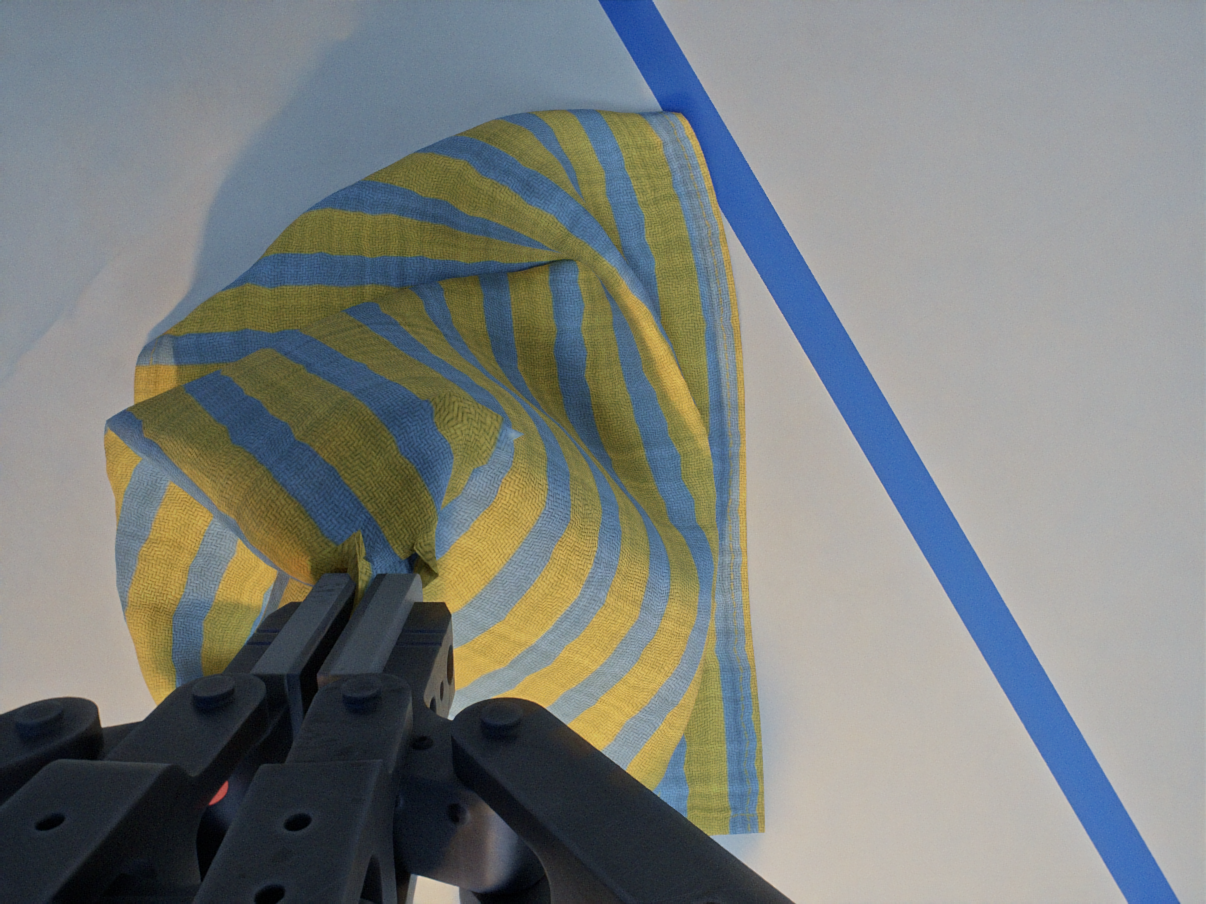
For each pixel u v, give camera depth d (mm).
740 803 271
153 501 231
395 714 109
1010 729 276
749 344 272
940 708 275
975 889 275
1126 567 276
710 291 270
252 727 110
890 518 274
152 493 231
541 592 203
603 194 264
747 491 273
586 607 212
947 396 274
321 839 80
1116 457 276
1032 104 275
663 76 271
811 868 274
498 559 195
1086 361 276
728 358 271
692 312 270
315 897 73
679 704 241
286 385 192
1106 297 276
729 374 271
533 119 252
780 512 273
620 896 80
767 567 273
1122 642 277
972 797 275
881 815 274
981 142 274
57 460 266
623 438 259
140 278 266
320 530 161
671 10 271
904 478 274
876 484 274
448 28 269
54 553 266
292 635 130
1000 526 275
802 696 273
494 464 183
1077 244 276
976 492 275
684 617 233
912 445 274
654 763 243
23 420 265
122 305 266
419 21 269
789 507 273
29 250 265
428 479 165
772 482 273
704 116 271
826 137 273
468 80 269
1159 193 276
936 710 275
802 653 273
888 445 274
